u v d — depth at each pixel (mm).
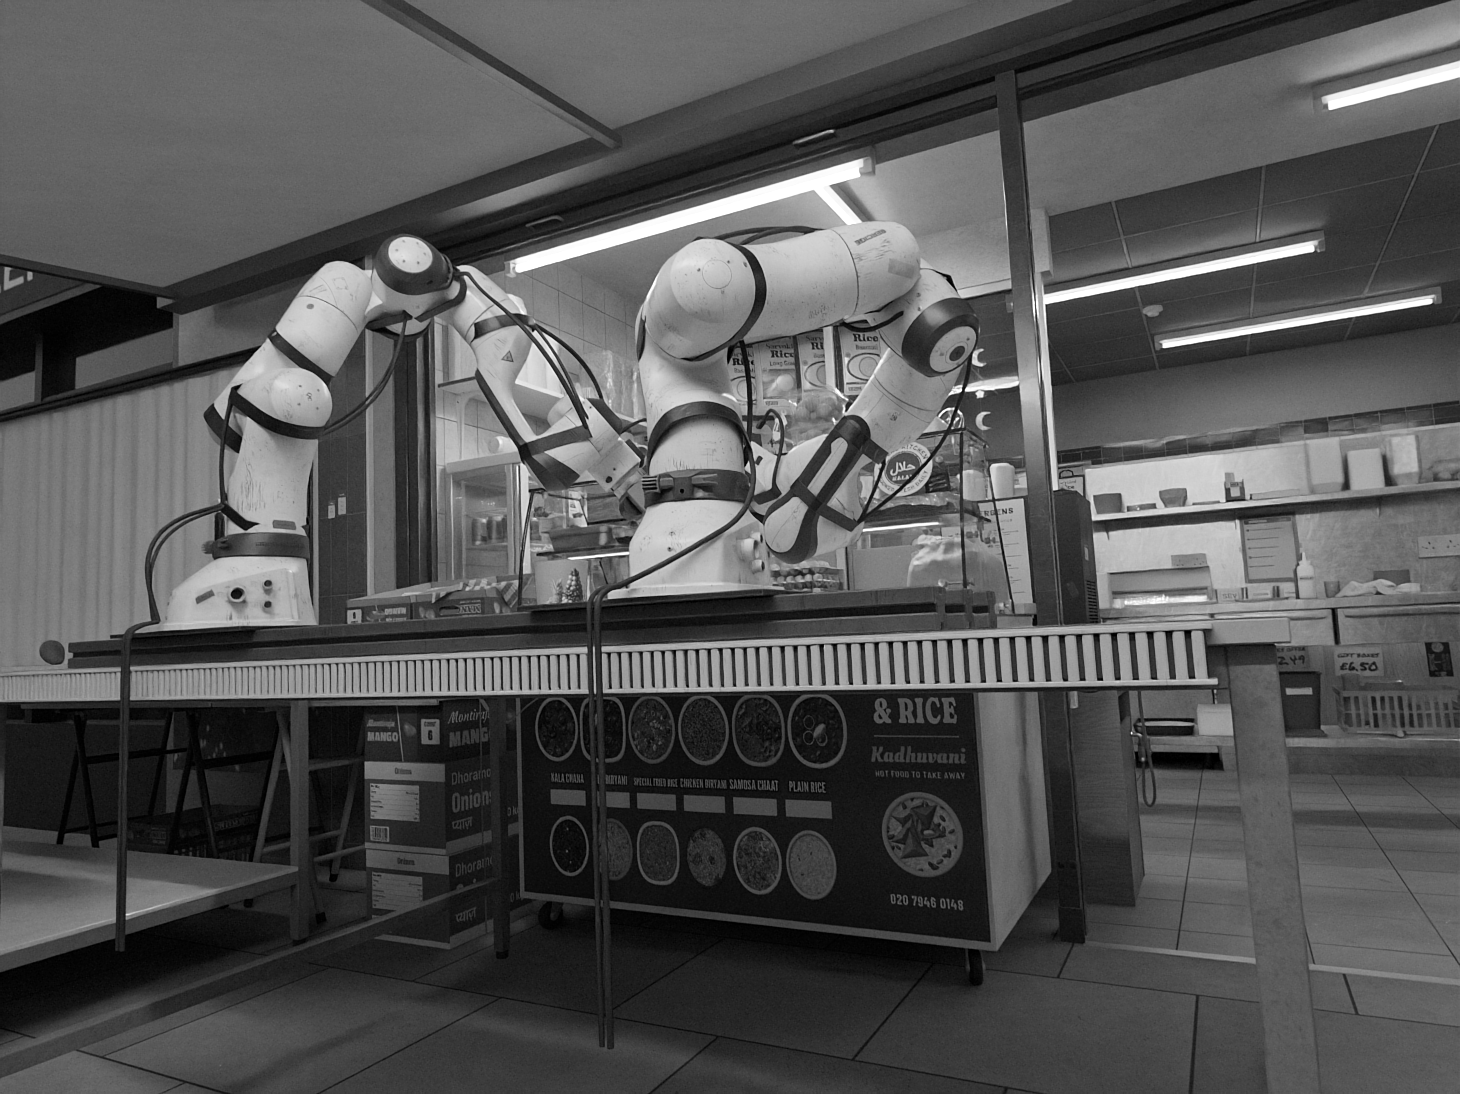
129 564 3356
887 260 1122
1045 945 2496
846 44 2785
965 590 922
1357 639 3694
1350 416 6628
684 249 997
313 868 3003
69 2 2246
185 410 3271
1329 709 4969
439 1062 1947
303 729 2842
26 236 3619
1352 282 5508
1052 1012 2063
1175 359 6975
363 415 3890
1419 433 4062
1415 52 3261
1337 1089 1676
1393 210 4539
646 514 1035
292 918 2782
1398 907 2684
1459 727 3745
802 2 2544
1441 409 6386
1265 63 3287
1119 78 2814
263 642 1251
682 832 2576
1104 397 7404
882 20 2673
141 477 3336
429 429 3842
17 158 2992
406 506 3780
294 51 2543
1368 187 4281
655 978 2378
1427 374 6436
